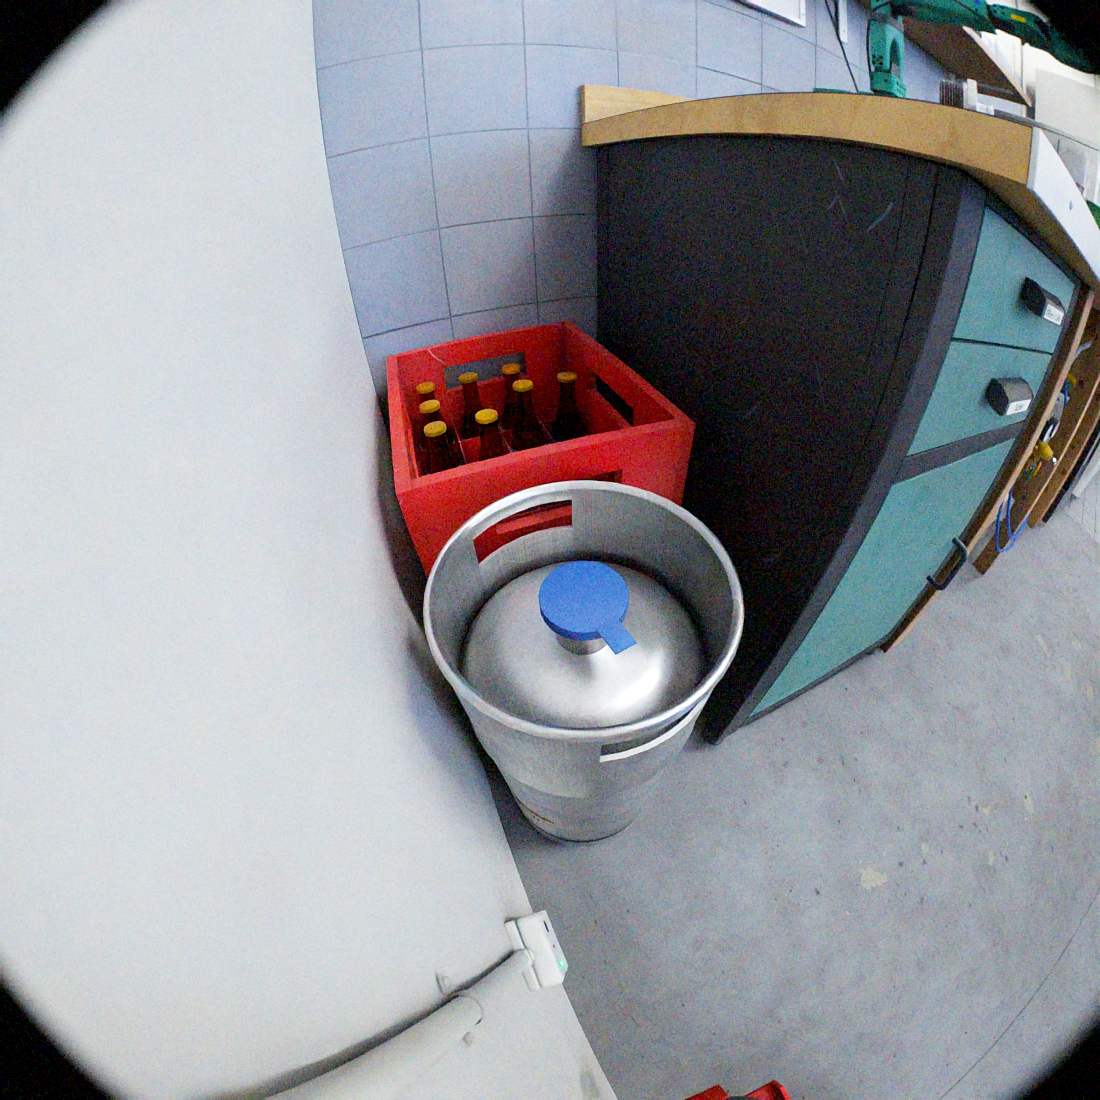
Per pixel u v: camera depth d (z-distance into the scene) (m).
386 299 0.602
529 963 0.285
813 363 0.336
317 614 0.202
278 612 0.156
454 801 0.380
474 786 0.547
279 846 0.094
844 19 0.329
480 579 0.417
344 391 0.412
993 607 0.920
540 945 0.318
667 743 0.303
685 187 0.390
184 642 0.088
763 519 0.475
